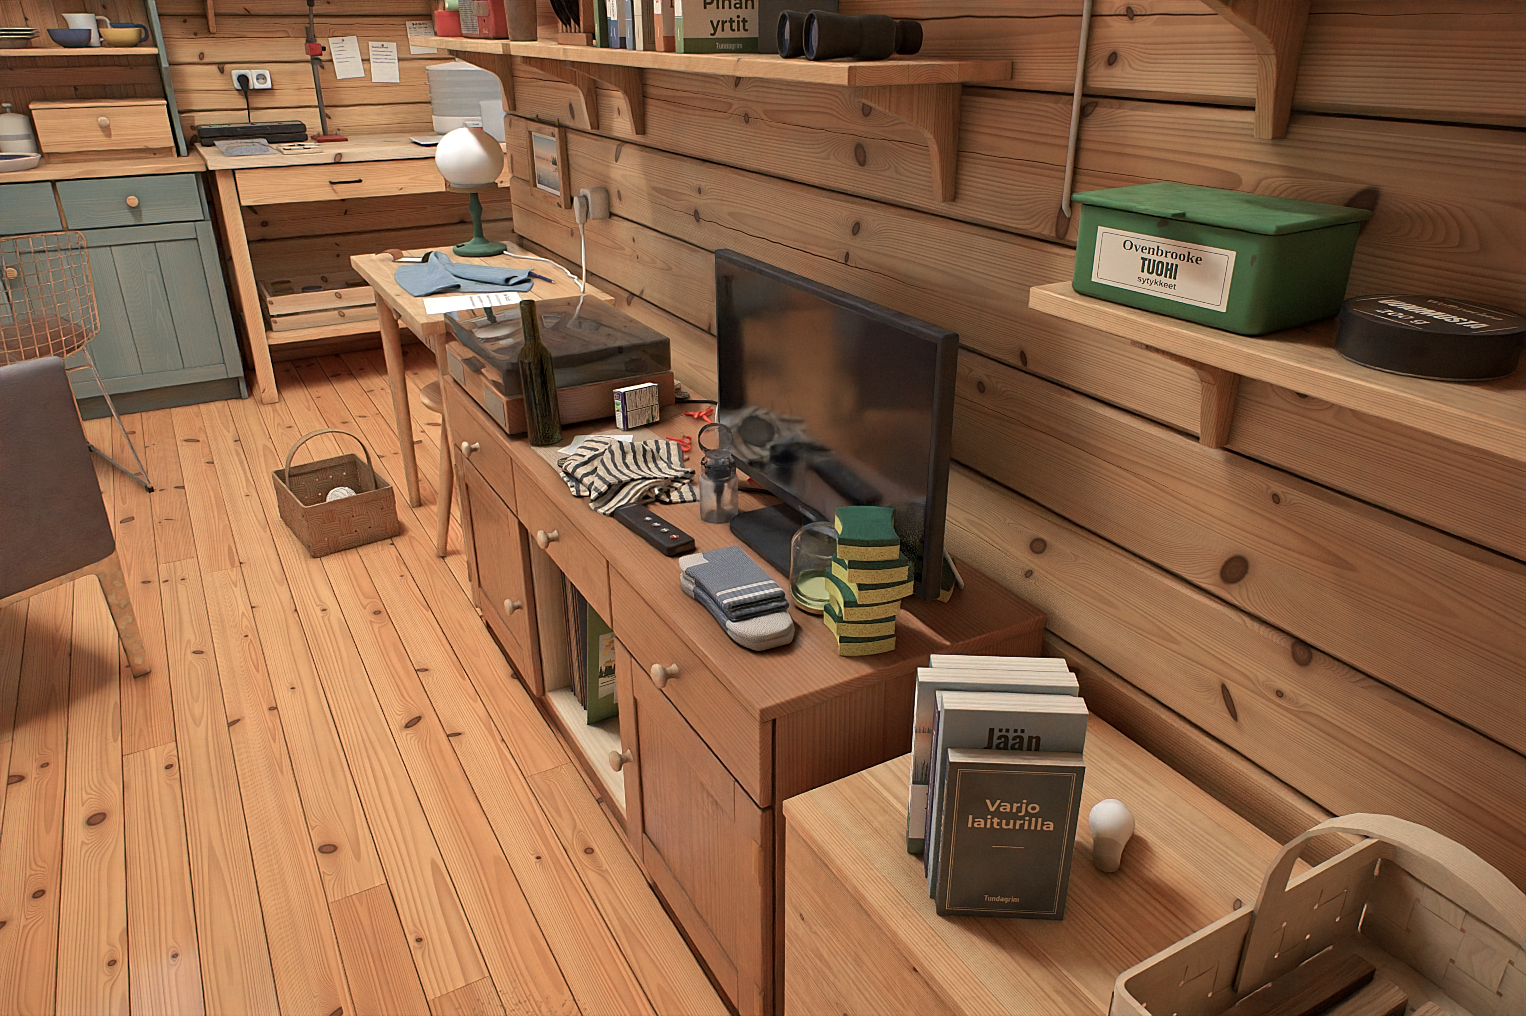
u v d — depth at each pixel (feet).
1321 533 3.387
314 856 6.102
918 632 4.394
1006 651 4.502
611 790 6.178
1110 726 4.243
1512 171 2.710
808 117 5.435
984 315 4.572
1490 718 3.043
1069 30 3.854
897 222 4.969
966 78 4.046
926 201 4.754
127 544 9.718
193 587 8.981
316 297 13.369
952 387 3.964
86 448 7.075
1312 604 3.468
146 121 12.334
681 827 5.065
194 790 6.628
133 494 10.734
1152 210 2.936
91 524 7.199
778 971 4.523
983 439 4.748
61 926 5.642
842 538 3.992
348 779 6.716
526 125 9.071
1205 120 3.446
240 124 13.279
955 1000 3.072
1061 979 3.133
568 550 5.710
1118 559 4.180
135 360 12.603
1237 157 3.373
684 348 7.347
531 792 6.597
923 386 4.020
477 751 6.969
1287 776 3.694
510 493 6.561
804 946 3.976
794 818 3.785
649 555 5.027
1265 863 3.558
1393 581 3.211
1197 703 3.980
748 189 6.122
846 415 4.536
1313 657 3.517
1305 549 3.449
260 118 13.713
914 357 4.032
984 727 3.135
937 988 3.146
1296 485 3.442
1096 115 3.826
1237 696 3.811
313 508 9.282
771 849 4.242
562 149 8.510
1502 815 3.070
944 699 3.157
